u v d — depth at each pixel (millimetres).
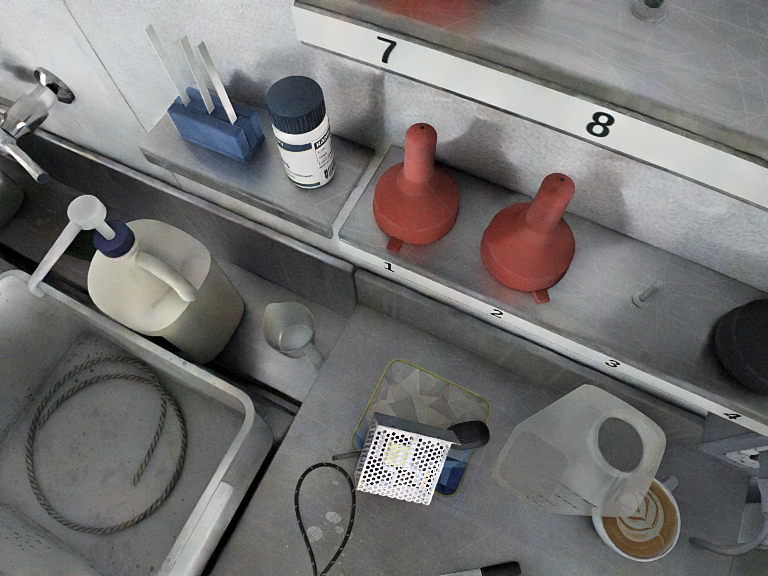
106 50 482
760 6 183
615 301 347
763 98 163
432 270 359
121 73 509
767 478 423
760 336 303
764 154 158
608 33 176
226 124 392
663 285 351
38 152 856
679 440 635
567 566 599
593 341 335
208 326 740
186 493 780
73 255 894
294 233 674
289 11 331
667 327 338
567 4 183
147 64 471
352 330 731
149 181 727
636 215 348
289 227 663
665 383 335
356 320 738
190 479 788
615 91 166
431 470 624
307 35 209
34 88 652
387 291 656
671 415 579
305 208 400
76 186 935
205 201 710
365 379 701
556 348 605
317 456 659
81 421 828
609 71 168
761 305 317
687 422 575
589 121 181
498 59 177
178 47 424
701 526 612
